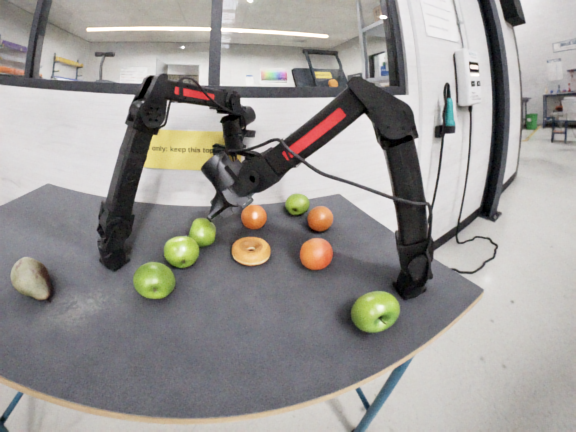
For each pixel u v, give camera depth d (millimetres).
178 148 700
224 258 377
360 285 249
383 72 1325
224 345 146
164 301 225
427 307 136
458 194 870
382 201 785
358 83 278
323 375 83
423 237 202
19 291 100
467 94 841
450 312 104
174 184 684
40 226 307
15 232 235
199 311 215
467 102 837
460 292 128
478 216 879
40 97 636
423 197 220
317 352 123
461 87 887
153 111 400
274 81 6046
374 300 163
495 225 673
